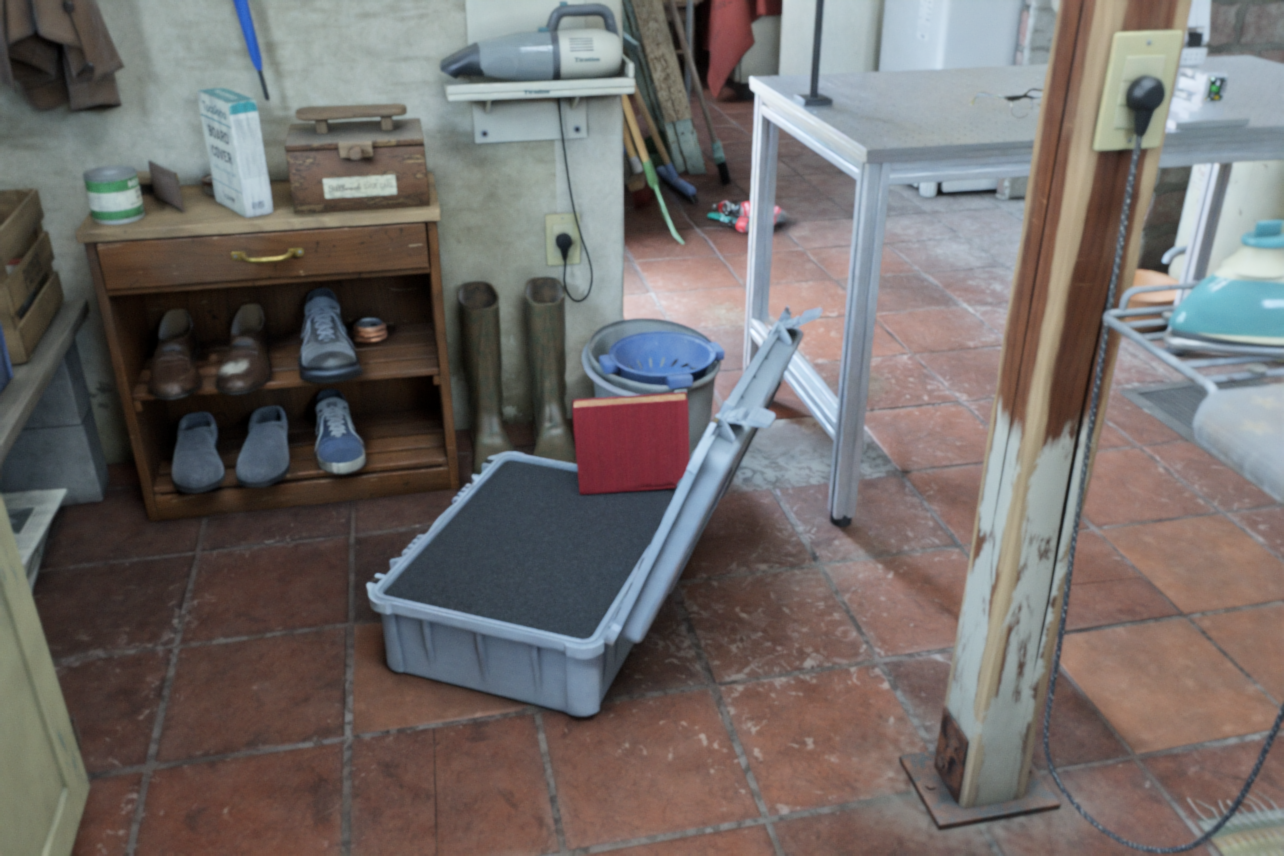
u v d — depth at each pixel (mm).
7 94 2164
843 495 2279
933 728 1797
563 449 2489
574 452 2504
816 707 1839
